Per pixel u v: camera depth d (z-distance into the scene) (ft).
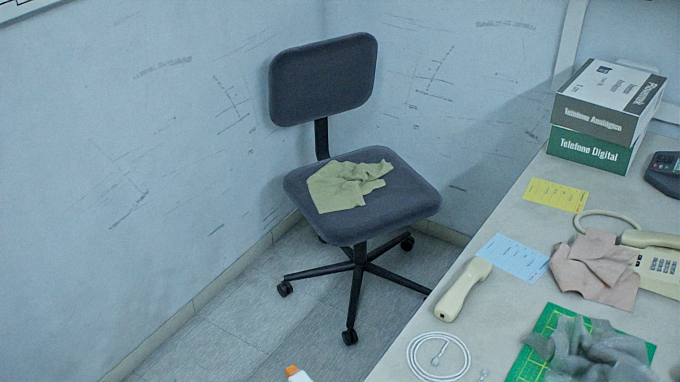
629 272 4.639
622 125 5.526
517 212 5.413
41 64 5.042
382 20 7.601
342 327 7.631
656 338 4.352
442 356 4.251
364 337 7.510
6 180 5.120
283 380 7.052
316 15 7.923
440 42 7.322
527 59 6.849
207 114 6.851
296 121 7.435
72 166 5.610
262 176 8.094
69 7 5.082
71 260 5.949
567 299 4.637
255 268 8.425
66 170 5.571
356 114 8.562
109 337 6.720
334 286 8.157
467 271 4.691
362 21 7.764
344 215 6.872
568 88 5.781
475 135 7.694
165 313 7.370
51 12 4.968
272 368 7.178
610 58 6.366
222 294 8.067
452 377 4.121
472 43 7.108
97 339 6.580
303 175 7.439
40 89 5.106
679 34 5.914
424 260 8.514
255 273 8.353
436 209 7.036
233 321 7.719
